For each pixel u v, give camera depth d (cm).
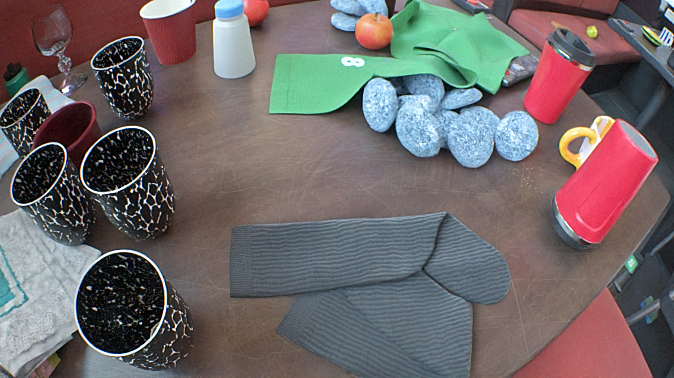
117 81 33.8
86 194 28.0
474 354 27.7
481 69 51.0
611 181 27.1
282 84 46.2
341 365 26.5
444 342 26.8
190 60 49.4
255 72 47.9
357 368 26.3
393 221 33.9
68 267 27.2
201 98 44.1
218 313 28.5
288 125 41.9
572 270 33.0
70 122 32.9
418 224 33.7
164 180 27.6
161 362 20.1
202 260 31.2
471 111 45.8
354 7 53.0
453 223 35.1
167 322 18.8
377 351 27.2
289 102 44.0
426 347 26.8
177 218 33.5
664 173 160.6
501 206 37.4
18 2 54.2
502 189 38.9
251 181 36.8
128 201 24.3
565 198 33.0
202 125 41.1
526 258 33.7
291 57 50.3
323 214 35.1
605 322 57.0
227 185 36.3
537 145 44.3
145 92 38.0
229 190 35.9
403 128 38.2
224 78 46.8
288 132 41.3
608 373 50.1
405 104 40.1
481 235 35.0
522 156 40.7
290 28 56.2
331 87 46.4
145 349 17.4
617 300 92.1
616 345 53.7
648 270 99.5
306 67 48.9
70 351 23.9
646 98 191.1
